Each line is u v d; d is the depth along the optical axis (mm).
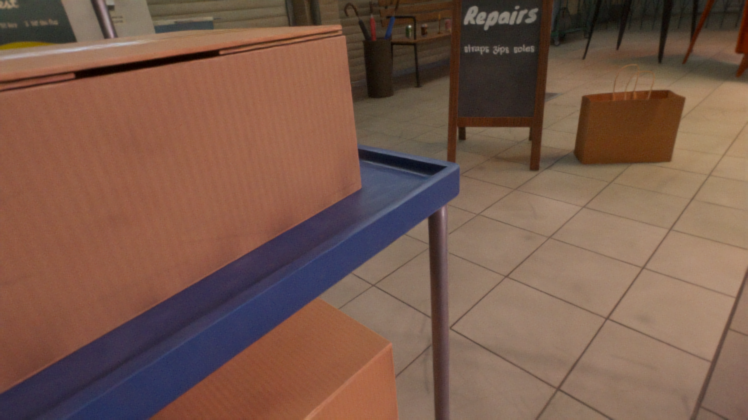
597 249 1449
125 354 250
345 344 513
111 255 258
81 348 257
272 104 327
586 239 1510
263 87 317
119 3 2088
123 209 258
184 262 297
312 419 434
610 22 8420
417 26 4855
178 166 279
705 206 1655
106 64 234
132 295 274
